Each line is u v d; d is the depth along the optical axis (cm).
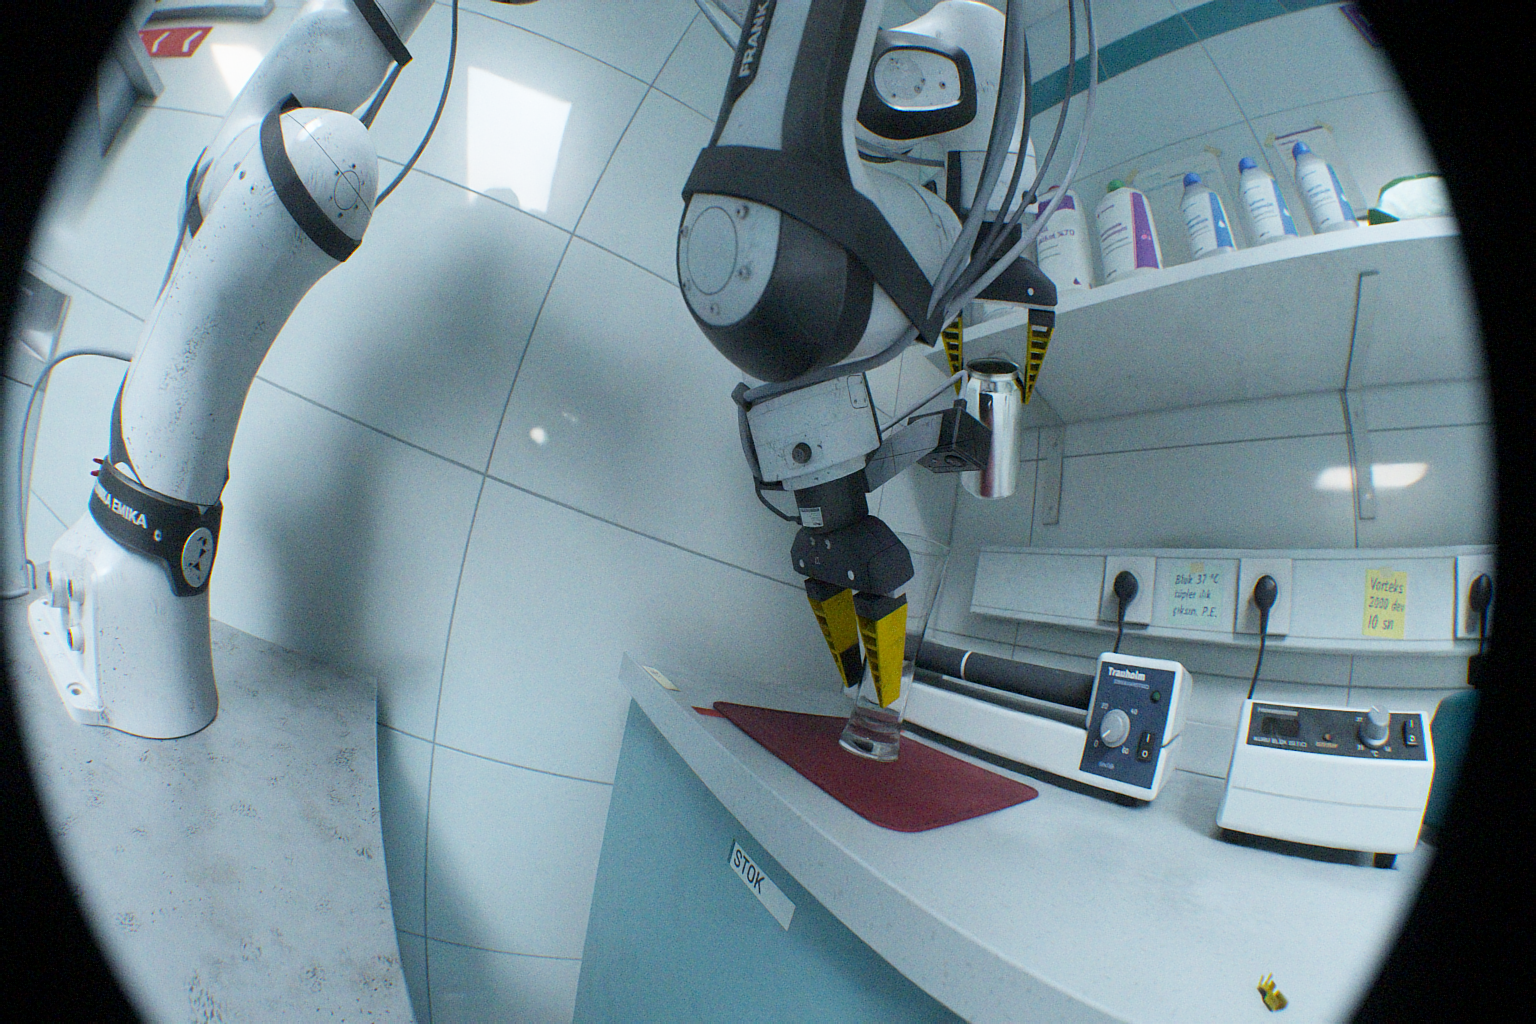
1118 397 56.8
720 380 64.6
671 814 35.2
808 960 18.4
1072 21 15.9
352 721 29.2
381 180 40.1
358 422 41.1
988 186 17.1
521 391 51.4
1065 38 75.0
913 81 26.2
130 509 9.1
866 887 15.7
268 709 21.8
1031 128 86.4
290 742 20.8
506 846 47.4
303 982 6.9
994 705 39.7
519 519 51.2
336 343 39.0
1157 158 53.8
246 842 10.6
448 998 38.7
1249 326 29.9
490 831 46.6
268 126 11.4
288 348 35.3
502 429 50.2
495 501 49.8
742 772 25.5
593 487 55.8
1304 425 29.7
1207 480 44.8
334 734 25.7
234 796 12.3
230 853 9.1
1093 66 17.5
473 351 48.3
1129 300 39.8
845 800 23.0
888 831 20.0
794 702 49.9
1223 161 39.6
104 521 7.3
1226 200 40.4
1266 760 13.8
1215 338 35.3
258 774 15.5
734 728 33.2
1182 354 41.4
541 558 52.4
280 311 18.1
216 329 13.6
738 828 27.2
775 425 29.6
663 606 59.9
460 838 44.5
